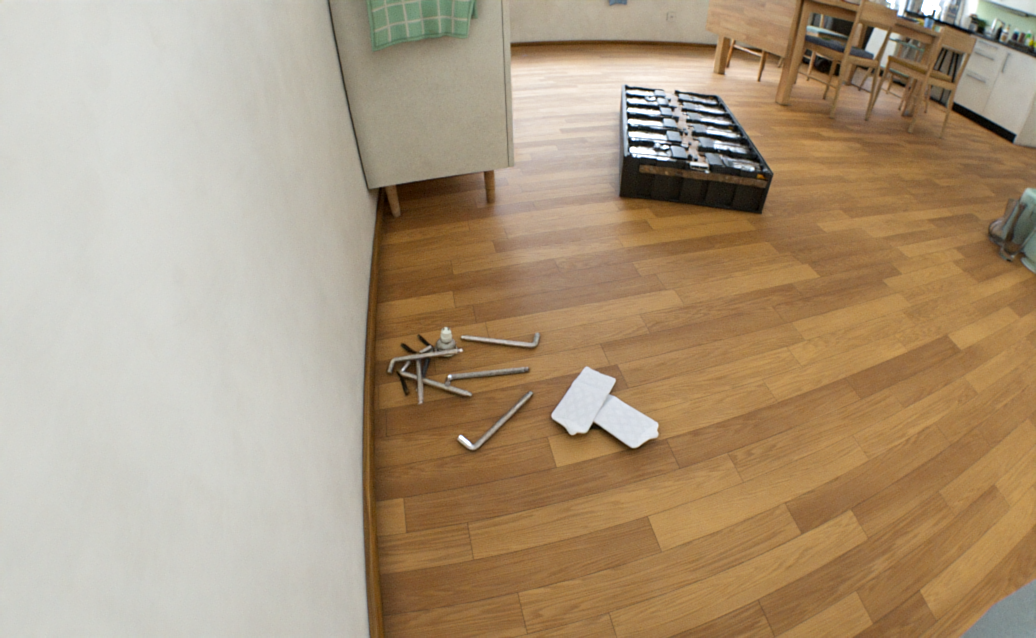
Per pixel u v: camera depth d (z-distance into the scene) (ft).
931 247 4.087
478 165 4.083
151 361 0.756
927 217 4.640
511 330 3.226
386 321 3.311
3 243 0.395
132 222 0.737
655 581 1.893
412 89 3.438
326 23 2.722
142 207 0.776
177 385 0.838
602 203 4.605
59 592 0.366
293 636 1.008
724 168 4.245
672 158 4.466
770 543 1.974
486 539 2.091
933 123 8.733
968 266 3.815
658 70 9.692
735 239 4.102
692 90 8.354
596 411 2.614
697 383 2.819
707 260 3.840
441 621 1.767
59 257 0.517
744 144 4.903
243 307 1.256
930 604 1.534
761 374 2.848
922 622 1.477
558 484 2.325
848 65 10.330
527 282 3.633
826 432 2.455
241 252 1.289
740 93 8.459
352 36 3.005
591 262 3.826
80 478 0.485
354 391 2.448
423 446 2.509
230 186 1.242
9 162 0.401
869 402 2.593
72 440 0.489
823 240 4.121
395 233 4.242
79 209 0.572
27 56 0.409
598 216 4.404
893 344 2.986
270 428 1.289
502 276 3.697
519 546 2.062
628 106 5.877
